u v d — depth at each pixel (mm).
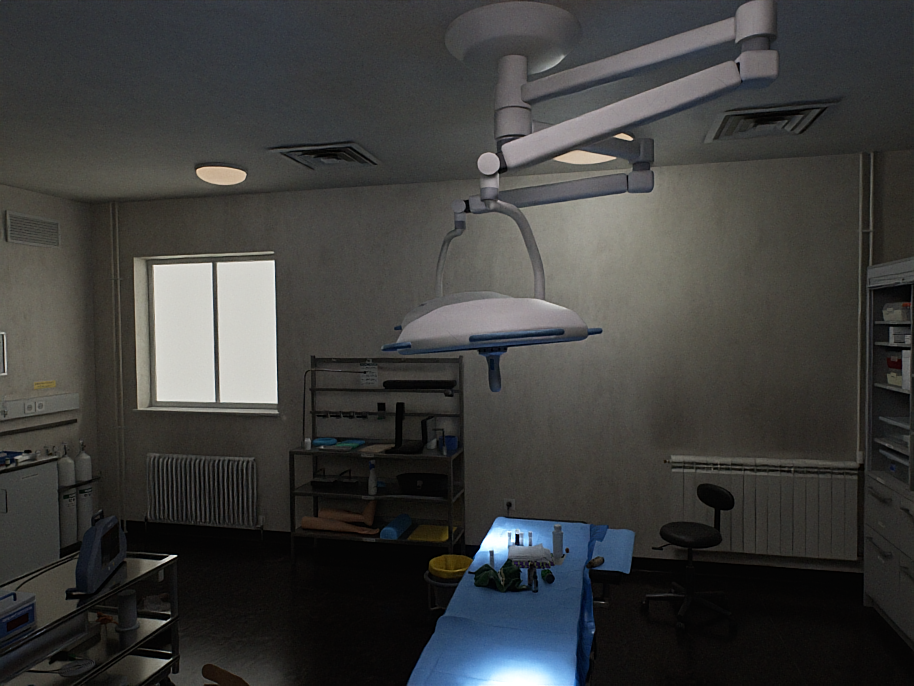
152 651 3226
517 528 3394
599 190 2947
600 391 4806
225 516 5453
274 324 5639
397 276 5153
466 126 3677
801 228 4444
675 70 2899
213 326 5764
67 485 5387
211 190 5295
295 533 4947
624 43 2616
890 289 4042
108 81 2957
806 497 4381
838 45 2656
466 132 3790
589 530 3294
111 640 2967
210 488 5478
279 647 3685
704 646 3645
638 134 3866
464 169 4679
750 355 4550
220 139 3877
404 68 2844
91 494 5622
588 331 1946
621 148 2820
